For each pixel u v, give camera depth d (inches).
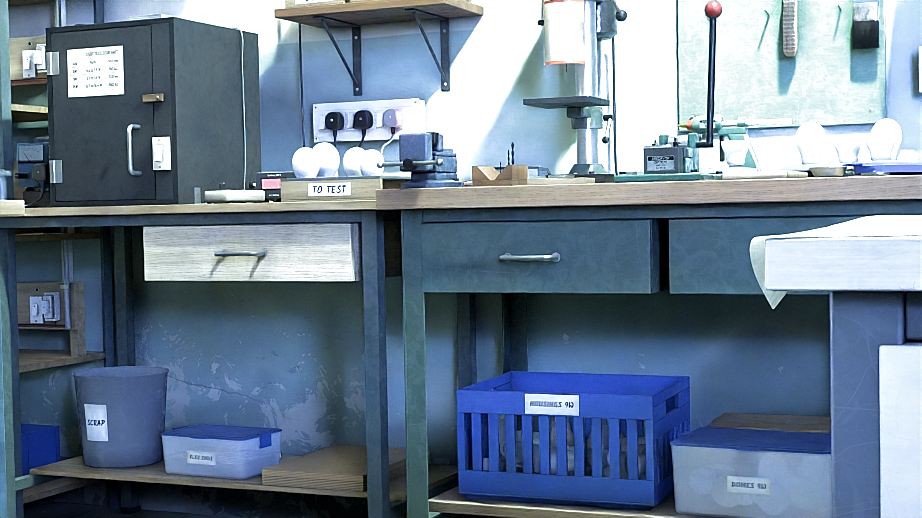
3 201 67.85
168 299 145.05
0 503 68.56
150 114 119.74
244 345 141.62
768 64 119.25
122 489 145.29
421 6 123.44
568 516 105.92
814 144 107.98
